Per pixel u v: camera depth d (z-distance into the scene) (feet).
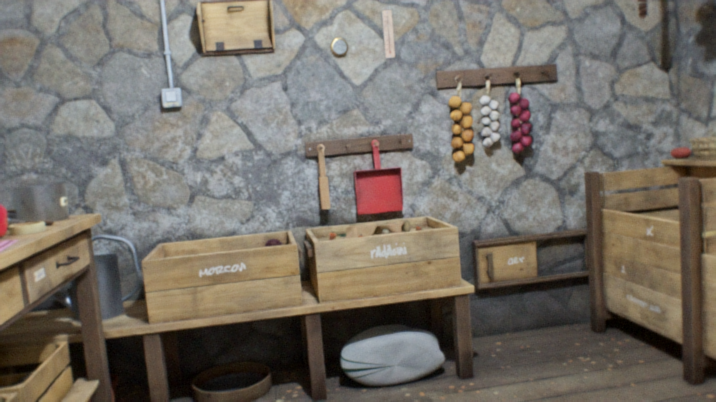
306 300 8.107
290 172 9.194
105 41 8.622
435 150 9.543
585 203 10.022
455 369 8.644
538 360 8.717
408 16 9.288
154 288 7.553
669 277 7.958
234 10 8.762
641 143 10.091
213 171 9.008
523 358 8.841
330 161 9.288
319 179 9.018
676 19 9.992
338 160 9.298
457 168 9.609
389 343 8.177
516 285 9.942
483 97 9.347
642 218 8.412
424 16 9.337
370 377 8.155
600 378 7.924
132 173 8.834
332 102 9.211
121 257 8.897
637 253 8.602
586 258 10.042
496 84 9.608
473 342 9.695
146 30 8.701
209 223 9.063
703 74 9.512
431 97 9.461
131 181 8.845
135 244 8.925
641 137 10.088
